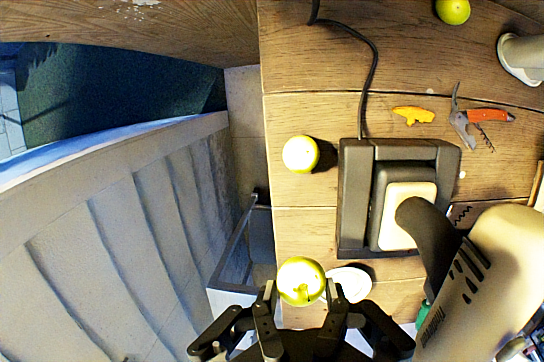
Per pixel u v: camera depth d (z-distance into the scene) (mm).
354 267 360
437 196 244
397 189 216
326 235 341
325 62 251
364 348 673
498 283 68
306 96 269
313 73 258
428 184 214
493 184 274
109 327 350
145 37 369
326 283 186
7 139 1208
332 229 336
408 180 228
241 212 1374
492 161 262
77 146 582
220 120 1044
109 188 410
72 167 307
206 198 912
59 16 163
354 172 247
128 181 468
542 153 237
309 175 307
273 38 246
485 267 72
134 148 482
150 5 239
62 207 283
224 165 1130
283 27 240
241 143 1211
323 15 228
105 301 357
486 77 220
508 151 251
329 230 337
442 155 225
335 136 283
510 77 210
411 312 395
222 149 1103
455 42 213
